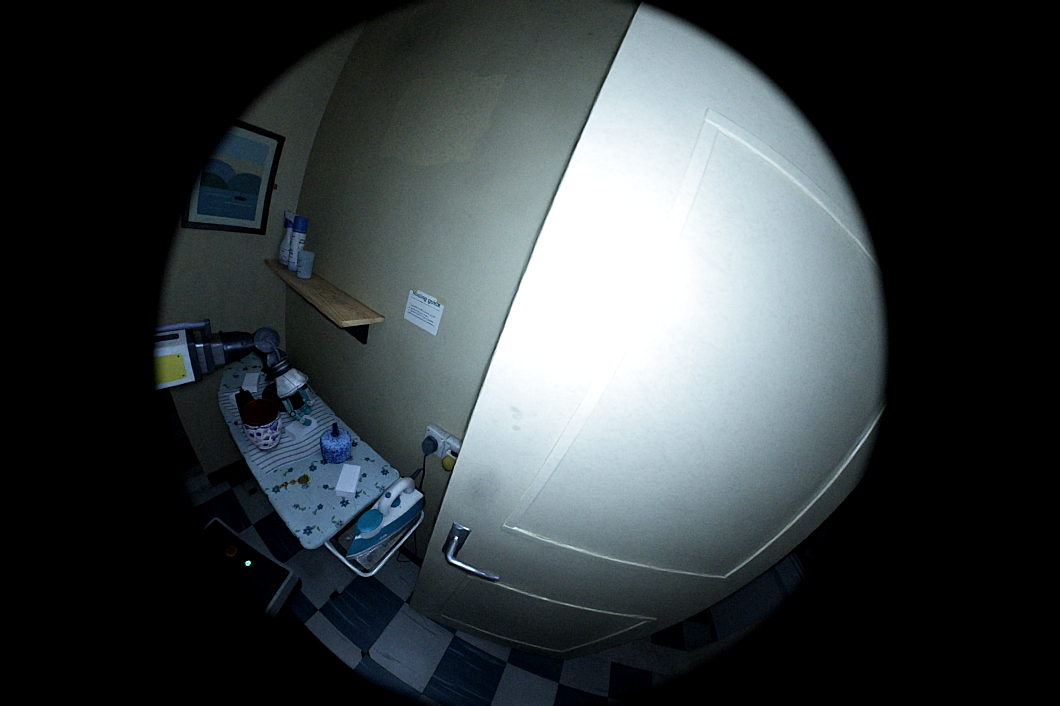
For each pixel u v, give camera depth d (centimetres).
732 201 19.6
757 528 30.2
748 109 15.4
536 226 46.1
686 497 30.8
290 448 52.7
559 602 46.2
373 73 50.4
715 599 38.7
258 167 52.4
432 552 48.7
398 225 57.6
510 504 37.3
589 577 40.9
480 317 54.5
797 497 26.8
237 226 55.7
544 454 32.9
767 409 24.7
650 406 28.1
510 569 44.5
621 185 22.0
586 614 47.6
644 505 32.6
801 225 17.8
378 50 47.7
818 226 17.1
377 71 49.7
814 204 16.5
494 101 42.0
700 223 21.3
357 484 55.0
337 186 64.1
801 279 19.6
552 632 56.2
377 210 59.3
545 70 36.6
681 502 31.2
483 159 46.4
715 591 37.5
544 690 54.9
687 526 32.5
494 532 40.7
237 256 61.3
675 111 17.9
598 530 35.8
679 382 26.5
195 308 51.4
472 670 58.2
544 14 31.7
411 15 40.7
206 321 27.9
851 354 19.4
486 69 40.3
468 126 45.4
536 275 26.5
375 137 54.9
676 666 65.3
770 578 78.2
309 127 60.7
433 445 62.5
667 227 21.7
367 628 59.5
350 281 68.5
